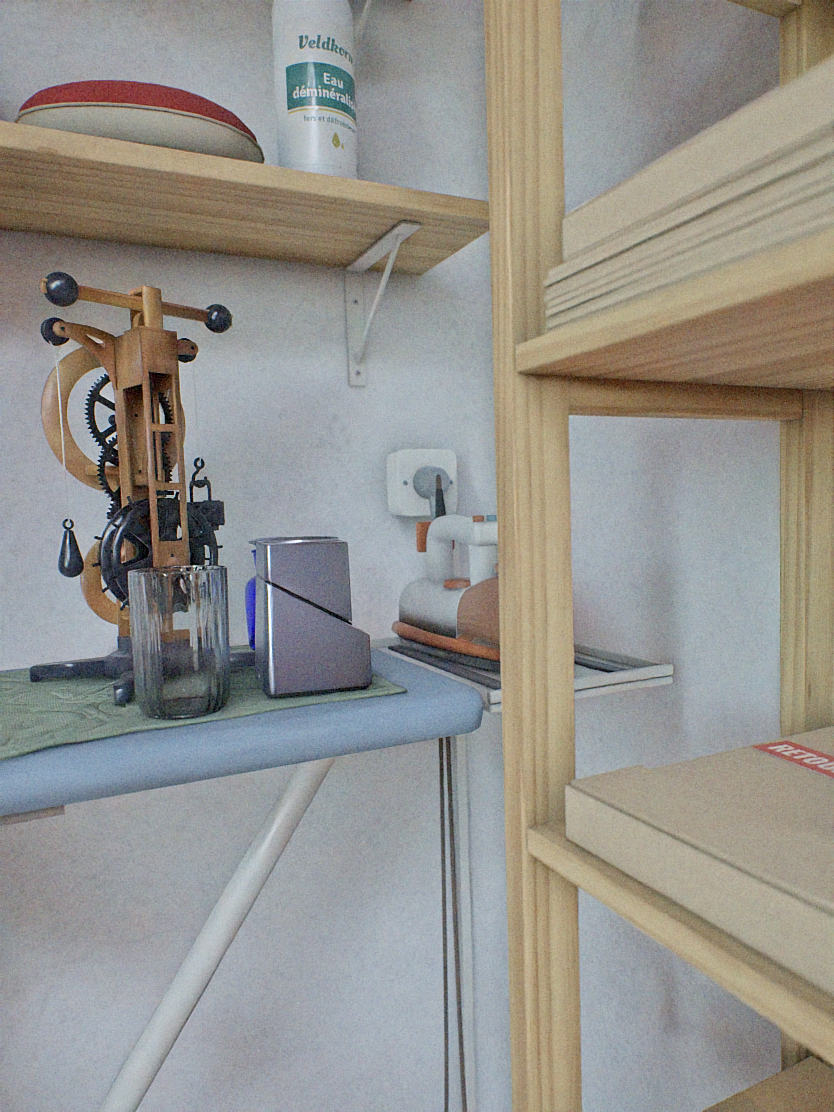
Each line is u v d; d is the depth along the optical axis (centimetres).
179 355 70.9
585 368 43.3
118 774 46.8
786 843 34.7
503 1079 109.6
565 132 89.5
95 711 56.0
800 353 40.8
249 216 76.6
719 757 48.2
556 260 45.3
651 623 81.3
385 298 96.5
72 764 45.9
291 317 91.4
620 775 44.0
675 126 74.4
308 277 92.1
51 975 83.3
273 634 56.6
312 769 69.0
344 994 98.3
